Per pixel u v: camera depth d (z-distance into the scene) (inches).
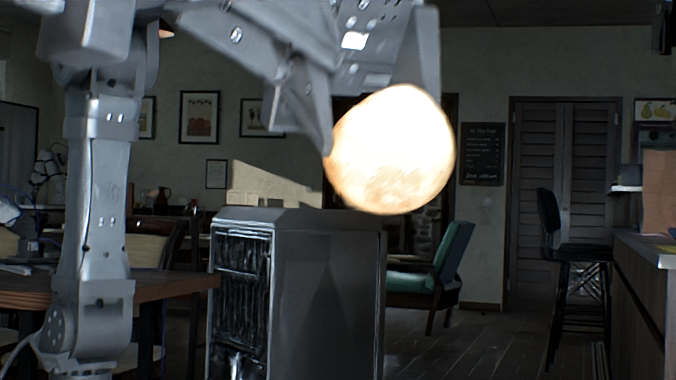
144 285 102.25
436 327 309.83
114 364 37.35
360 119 21.90
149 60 36.58
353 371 176.71
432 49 24.40
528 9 332.46
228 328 184.60
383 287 180.13
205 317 314.34
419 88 24.22
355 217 177.40
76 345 35.22
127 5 16.46
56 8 16.39
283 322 169.30
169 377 207.38
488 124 366.42
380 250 179.64
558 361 248.70
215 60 396.69
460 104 370.27
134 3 16.57
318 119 22.88
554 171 360.77
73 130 35.75
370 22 24.34
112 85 36.31
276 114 27.18
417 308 289.16
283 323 169.30
